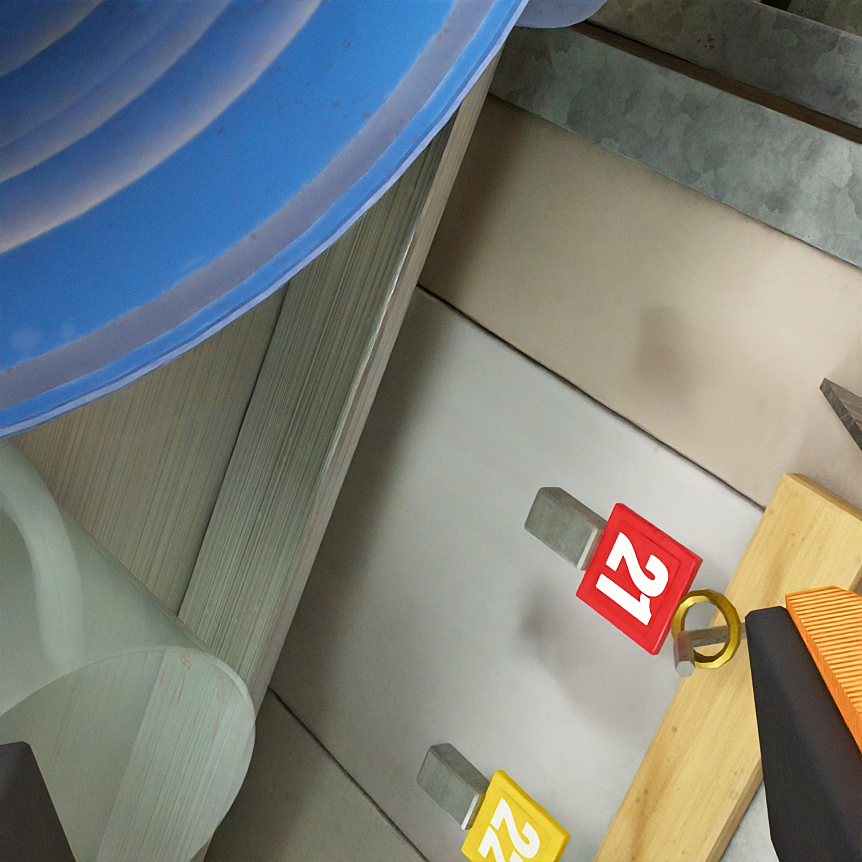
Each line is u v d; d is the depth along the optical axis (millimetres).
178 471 560
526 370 549
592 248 526
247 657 562
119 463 538
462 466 574
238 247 324
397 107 333
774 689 57
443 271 585
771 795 64
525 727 546
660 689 498
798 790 56
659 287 502
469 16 333
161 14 368
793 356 462
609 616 459
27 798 62
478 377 568
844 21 529
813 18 525
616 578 457
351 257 519
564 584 532
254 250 326
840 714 54
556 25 346
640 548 450
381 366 518
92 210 336
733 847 475
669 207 500
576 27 1085
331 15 346
